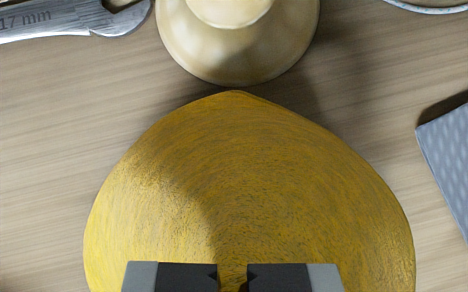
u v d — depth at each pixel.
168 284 0.141
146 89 0.471
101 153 0.470
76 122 0.472
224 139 0.301
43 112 0.474
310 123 0.387
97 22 0.468
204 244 0.188
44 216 0.469
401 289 0.304
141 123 0.469
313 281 0.143
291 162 0.254
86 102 0.473
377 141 0.460
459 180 0.451
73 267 0.466
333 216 0.239
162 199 0.272
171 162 0.310
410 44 0.463
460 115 0.443
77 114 0.472
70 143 0.471
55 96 0.474
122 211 0.343
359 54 0.464
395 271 0.294
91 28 0.467
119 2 0.476
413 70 0.461
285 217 0.207
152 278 0.143
